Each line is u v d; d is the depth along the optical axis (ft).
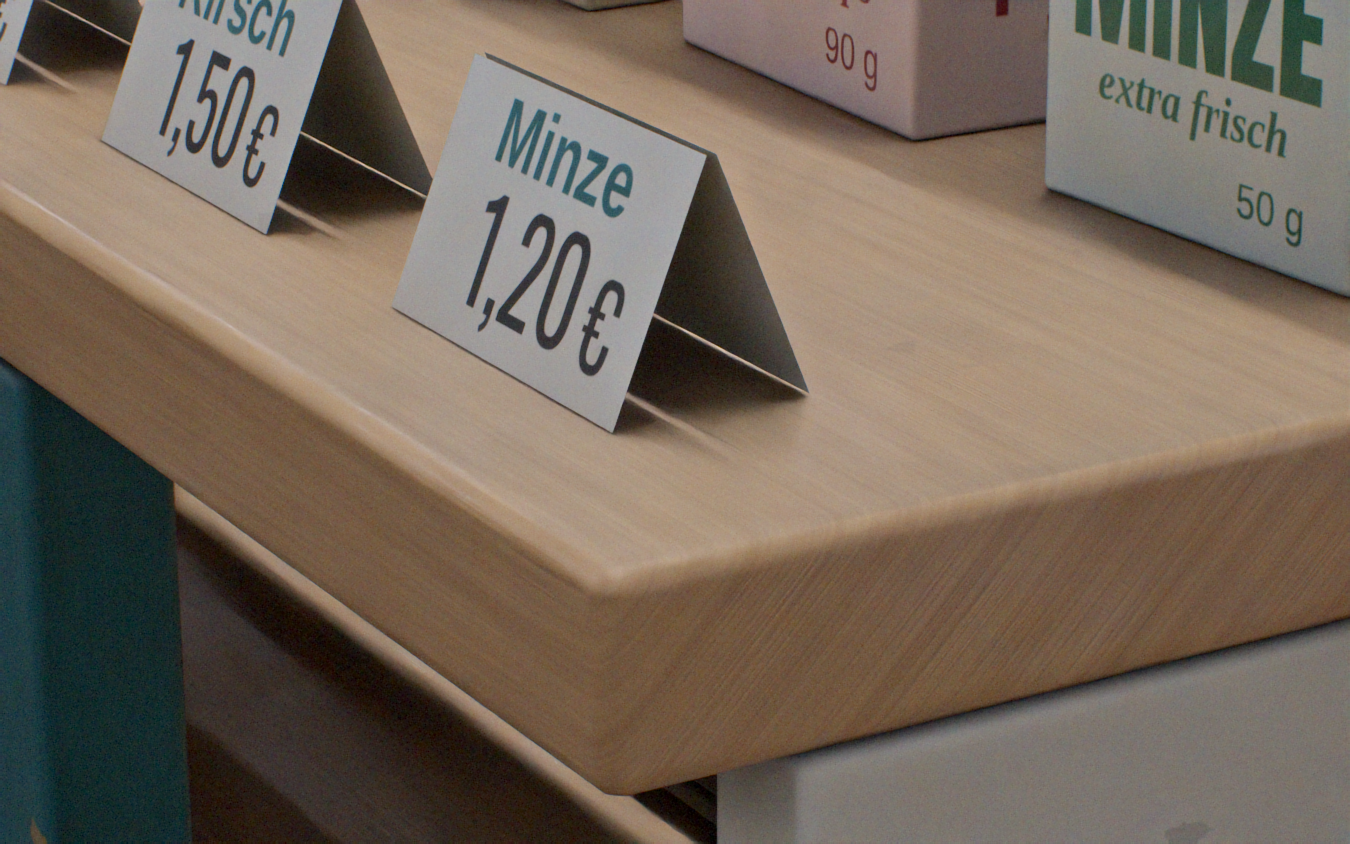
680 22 1.897
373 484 1.358
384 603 1.368
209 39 1.640
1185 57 1.531
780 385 1.394
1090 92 1.584
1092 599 1.324
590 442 1.339
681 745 1.256
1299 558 1.366
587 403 1.361
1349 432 1.362
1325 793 1.404
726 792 1.332
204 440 1.483
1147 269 1.519
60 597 1.687
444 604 1.326
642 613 1.234
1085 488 1.311
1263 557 1.358
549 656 1.265
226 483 1.472
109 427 1.566
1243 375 1.400
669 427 1.353
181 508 3.241
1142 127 1.561
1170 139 1.548
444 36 1.874
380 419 1.364
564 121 1.408
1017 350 1.428
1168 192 1.555
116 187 1.636
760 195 1.618
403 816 2.683
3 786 1.754
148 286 1.515
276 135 1.577
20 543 1.679
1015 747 1.326
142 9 1.814
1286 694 1.381
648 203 1.355
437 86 1.787
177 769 1.740
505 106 1.442
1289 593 1.368
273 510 1.438
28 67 1.824
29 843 1.736
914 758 1.305
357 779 2.740
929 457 1.323
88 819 1.725
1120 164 1.576
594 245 1.377
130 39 1.858
